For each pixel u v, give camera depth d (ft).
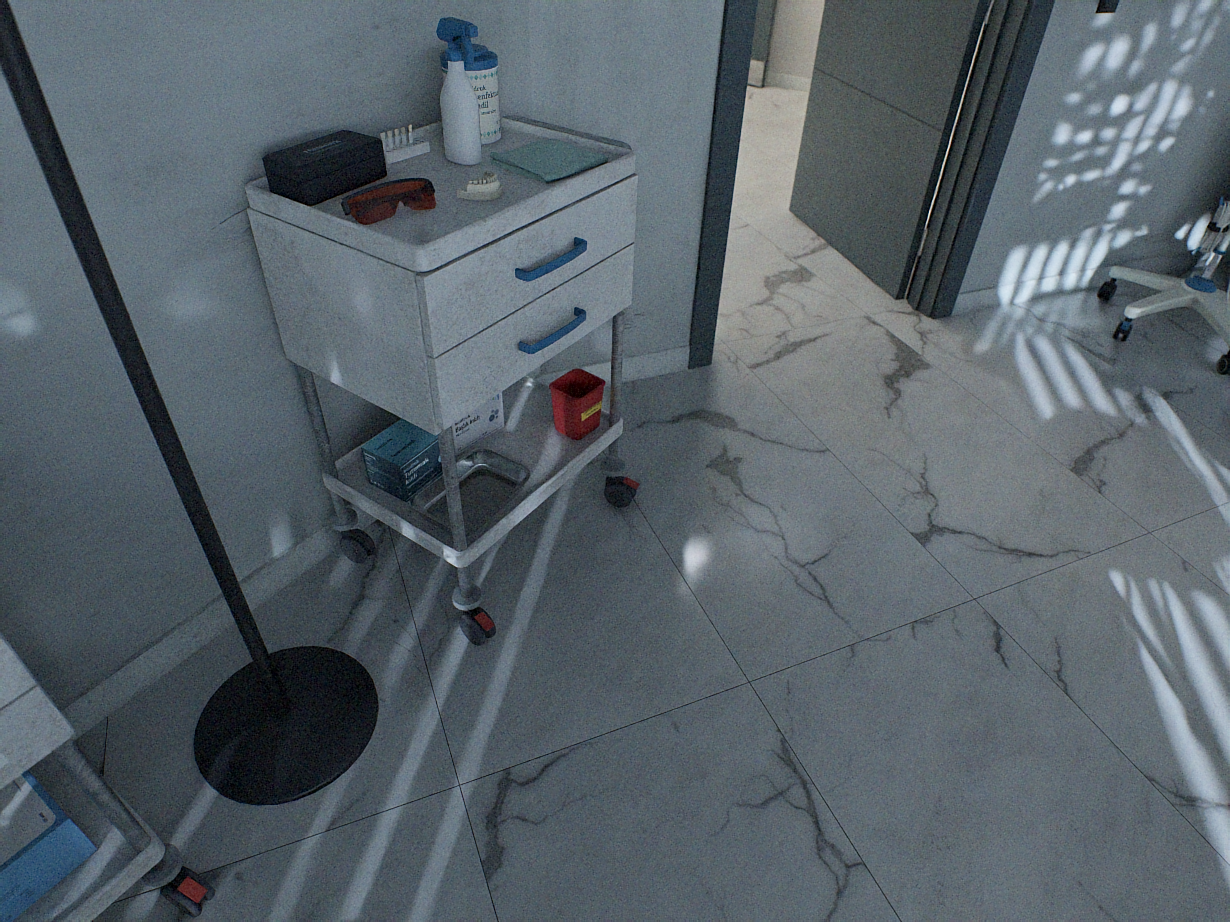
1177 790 4.619
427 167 4.518
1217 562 6.160
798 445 7.173
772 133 14.704
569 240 4.443
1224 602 5.825
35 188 3.394
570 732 4.825
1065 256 9.490
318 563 5.841
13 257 3.428
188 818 4.302
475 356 4.145
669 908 4.040
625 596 5.699
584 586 5.760
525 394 6.290
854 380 8.065
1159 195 9.496
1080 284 9.892
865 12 9.048
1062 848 4.333
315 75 4.319
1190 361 8.649
